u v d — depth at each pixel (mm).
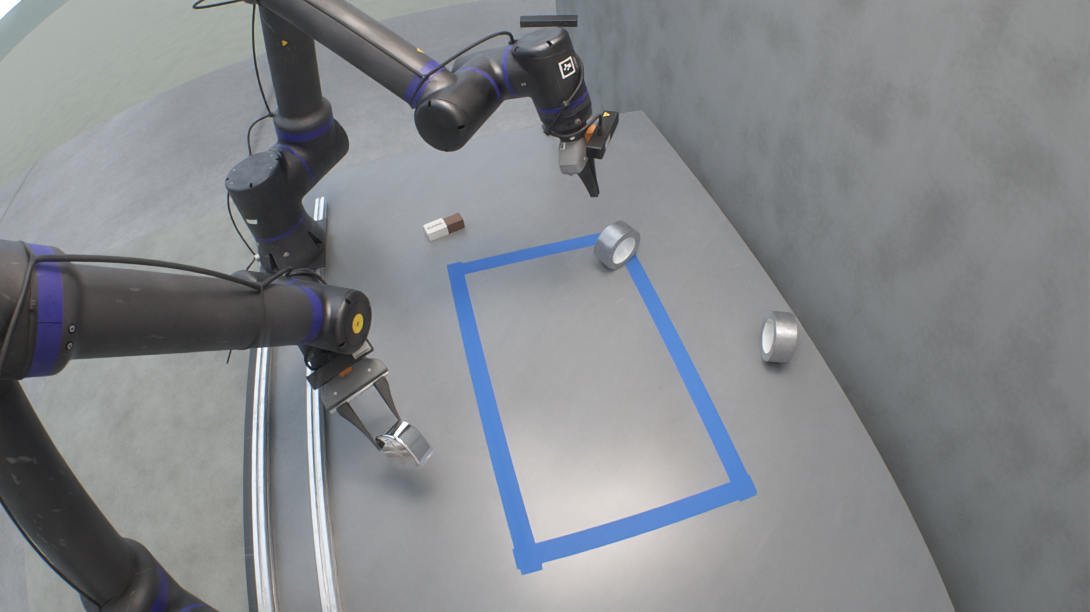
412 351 1117
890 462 1001
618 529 865
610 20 1933
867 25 761
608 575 813
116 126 3956
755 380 1046
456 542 855
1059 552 501
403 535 861
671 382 1052
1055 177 481
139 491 1663
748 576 794
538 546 849
